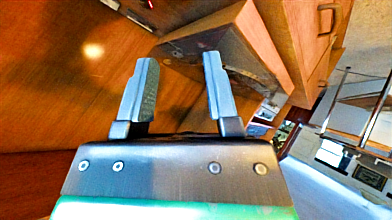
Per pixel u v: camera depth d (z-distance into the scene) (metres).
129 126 0.055
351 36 0.778
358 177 3.849
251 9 0.155
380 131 0.950
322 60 0.456
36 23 0.306
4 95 0.313
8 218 0.235
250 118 0.476
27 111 0.346
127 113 0.059
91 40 0.376
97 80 0.419
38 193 0.288
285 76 0.318
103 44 0.397
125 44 0.433
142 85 0.068
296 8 0.183
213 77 0.063
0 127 0.327
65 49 0.350
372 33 0.708
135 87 0.067
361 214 2.410
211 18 0.194
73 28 0.346
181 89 0.650
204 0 0.201
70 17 0.336
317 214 1.885
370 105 0.822
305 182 2.909
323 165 4.441
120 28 0.409
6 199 0.259
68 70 0.368
